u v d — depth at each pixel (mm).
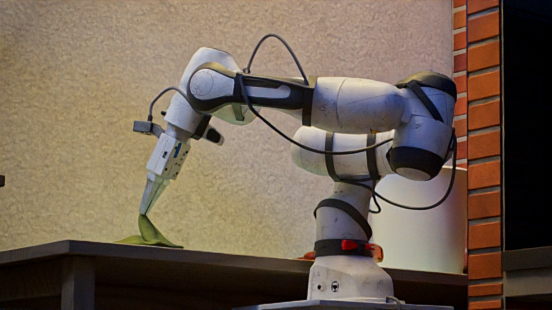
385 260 3309
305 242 3725
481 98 2999
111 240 3344
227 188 3577
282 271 2903
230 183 3585
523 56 3004
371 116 2554
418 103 2593
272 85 2589
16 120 3212
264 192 3653
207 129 2766
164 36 3496
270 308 2793
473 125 3010
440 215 3281
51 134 3267
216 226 3545
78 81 3326
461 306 3865
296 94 2575
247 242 3602
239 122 2734
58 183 3267
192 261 2743
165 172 2762
